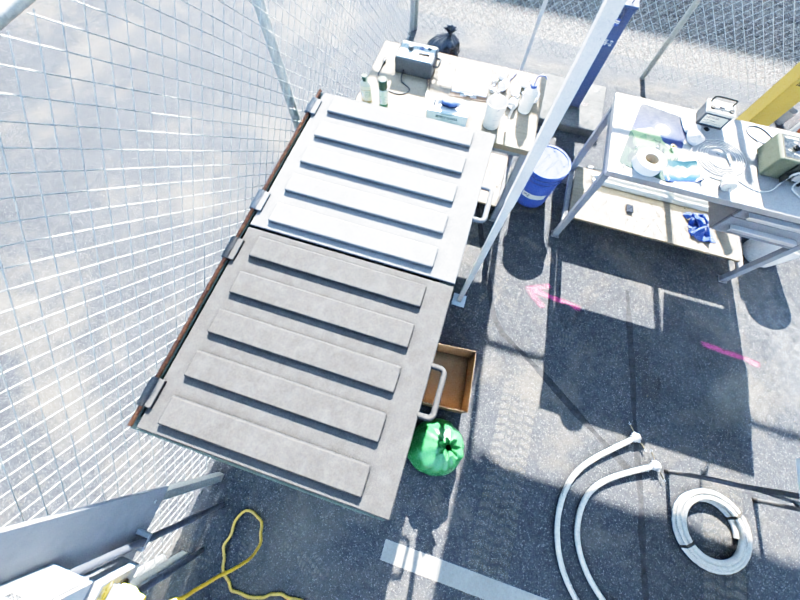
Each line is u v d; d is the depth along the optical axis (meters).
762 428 2.127
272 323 1.302
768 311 2.416
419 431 1.941
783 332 2.361
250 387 1.196
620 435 2.099
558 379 2.218
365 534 1.890
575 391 2.192
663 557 1.872
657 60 3.104
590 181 2.606
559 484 1.995
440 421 1.983
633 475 2.018
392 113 1.690
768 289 2.480
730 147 1.968
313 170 1.574
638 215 2.497
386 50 2.242
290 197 1.517
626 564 1.857
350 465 1.111
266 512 1.921
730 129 2.029
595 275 2.500
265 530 1.889
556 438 2.087
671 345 2.314
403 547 1.870
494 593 1.802
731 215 1.974
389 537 1.886
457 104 1.933
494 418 2.124
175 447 2.036
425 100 2.073
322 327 1.299
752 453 2.073
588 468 2.029
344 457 1.120
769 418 2.149
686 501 1.934
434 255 1.401
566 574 1.816
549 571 1.841
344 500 1.090
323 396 1.189
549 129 0.995
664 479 1.989
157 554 1.730
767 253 2.419
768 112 2.607
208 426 1.147
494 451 2.055
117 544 1.249
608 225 2.461
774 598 1.813
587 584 1.822
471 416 2.126
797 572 1.856
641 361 2.270
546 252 2.564
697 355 2.291
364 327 1.283
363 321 1.292
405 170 1.583
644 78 3.265
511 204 1.332
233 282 1.346
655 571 1.848
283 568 1.827
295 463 1.110
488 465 2.026
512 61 3.347
